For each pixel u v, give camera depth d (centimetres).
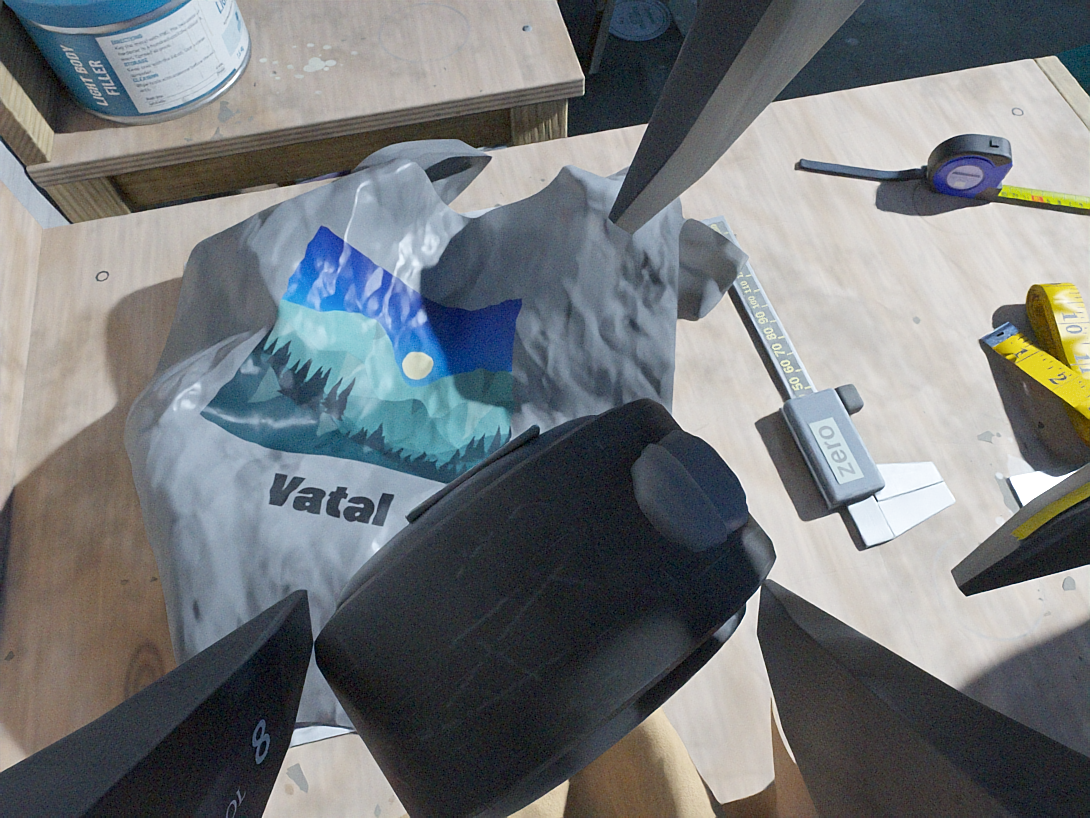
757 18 10.7
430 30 60.0
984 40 193.9
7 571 39.7
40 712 36.4
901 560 39.5
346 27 60.3
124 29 49.1
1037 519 10.3
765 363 45.2
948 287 47.7
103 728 8.2
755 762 35.1
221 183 59.6
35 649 37.8
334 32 60.0
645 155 11.8
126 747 7.9
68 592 39.2
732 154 53.3
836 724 9.6
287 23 60.6
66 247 50.0
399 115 56.4
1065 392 41.9
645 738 32.0
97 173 54.8
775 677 11.5
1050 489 11.3
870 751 8.9
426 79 57.3
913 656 37.2
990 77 56.8
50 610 38.7
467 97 56.4
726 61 11.0
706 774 34.9
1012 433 42.9
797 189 51.7
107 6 47.6
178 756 8.3
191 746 8.6
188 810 8.5
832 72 188.7
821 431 41.5
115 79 51.9
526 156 53.4
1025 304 47.0
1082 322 44.0
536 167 52.9
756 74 12.0
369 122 56.4
